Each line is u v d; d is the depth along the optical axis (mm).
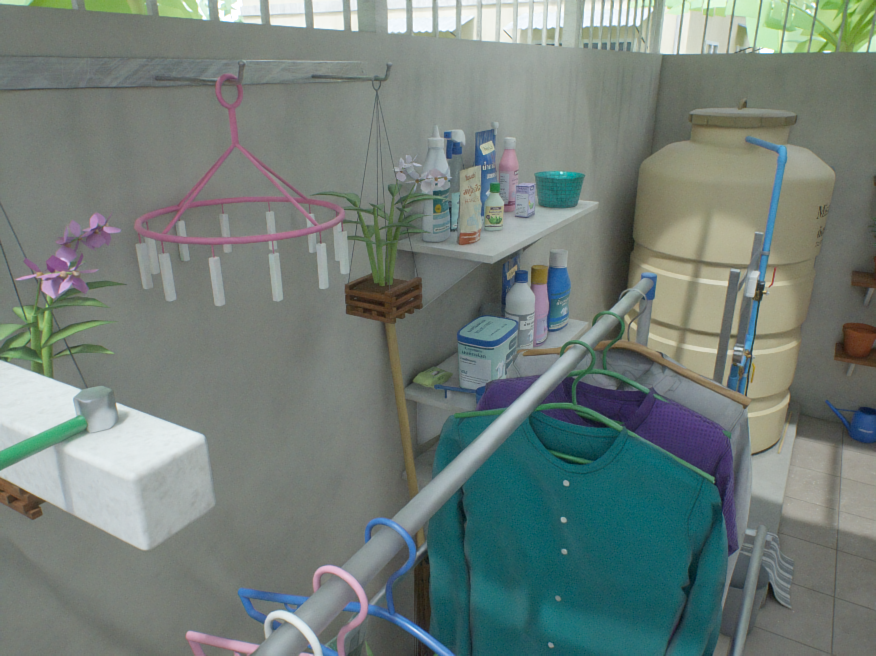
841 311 3525
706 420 1063
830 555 2694
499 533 1141
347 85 1415
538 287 2079
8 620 982
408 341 1825
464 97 1847
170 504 175
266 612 1502
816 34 4774
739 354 2289
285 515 1498
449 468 675
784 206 2763
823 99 3276
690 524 956
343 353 1576
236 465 1334
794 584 2542
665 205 2967
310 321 1450
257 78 1197
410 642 2184
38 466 186
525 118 2218
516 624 1204
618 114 3092
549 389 863
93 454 172
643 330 1332
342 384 1595
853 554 2700
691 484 940
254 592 725
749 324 2710
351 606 644
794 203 2768
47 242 930
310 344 1465
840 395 3656
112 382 1058
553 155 2492
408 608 2125
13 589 980
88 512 180
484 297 2195
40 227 918
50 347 800
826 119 3295
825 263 3493
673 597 1010
